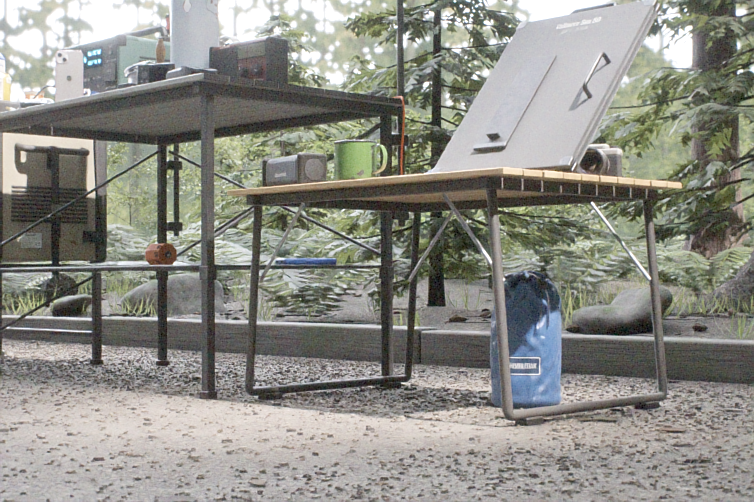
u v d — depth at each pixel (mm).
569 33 2746
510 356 2613
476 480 1691
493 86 2776
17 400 2837
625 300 5003
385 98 3207
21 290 8604
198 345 4722
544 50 2757
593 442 2069
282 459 1897
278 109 3336
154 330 4922
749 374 3135
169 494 1593
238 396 2913
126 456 1936
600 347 3451
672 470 1764
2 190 3765
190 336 4757
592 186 2512
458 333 3818
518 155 2538
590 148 2590
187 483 1663
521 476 1720
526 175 2292
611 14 2701
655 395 2598
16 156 3803
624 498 1545
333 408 2635
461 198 2942
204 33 3159
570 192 2461
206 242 2849
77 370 3743
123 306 7690
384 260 3249
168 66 3032
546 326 2600
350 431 2228
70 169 3931
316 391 3031
